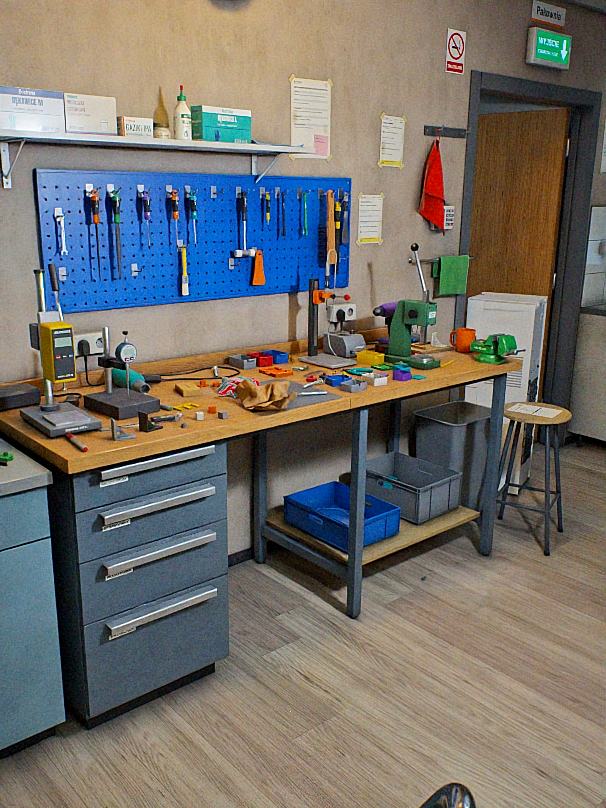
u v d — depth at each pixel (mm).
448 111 3621
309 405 2488
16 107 2217
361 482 2793
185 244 2835
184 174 2767
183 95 2719
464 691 2522
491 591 3158
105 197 2595
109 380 2433
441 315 3911
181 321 2914
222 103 2828
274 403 2386
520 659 2699
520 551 3516
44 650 2121
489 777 2152
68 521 2101
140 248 2720
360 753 2237
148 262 2753
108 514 2103
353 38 3159
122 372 2622
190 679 2539
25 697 2114
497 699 2484
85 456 1991
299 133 3083
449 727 2351
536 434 5021
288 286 3197
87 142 2399
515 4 3768
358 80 3225
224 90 2821
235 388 2596
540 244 4734
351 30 3144
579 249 4611
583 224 4580
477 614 2984
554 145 4557
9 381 2533
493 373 3099
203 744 2264
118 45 2529
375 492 3442
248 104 2901
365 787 2109
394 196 3510
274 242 3100
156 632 2329
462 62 3608
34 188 2452
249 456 3279
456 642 2796
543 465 4636
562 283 4709
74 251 2566
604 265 4834
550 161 4593
